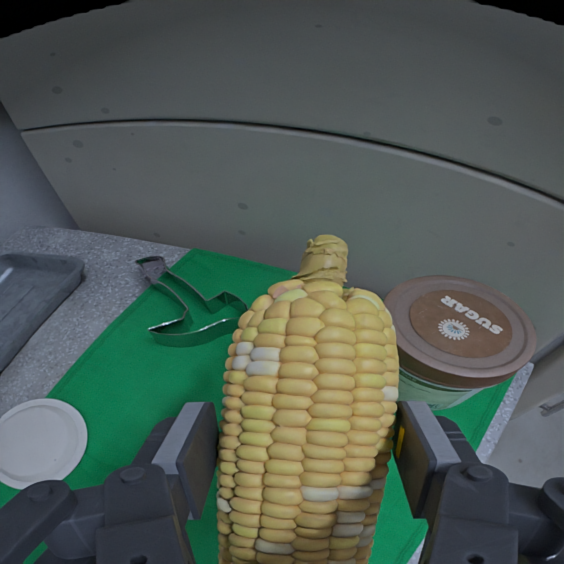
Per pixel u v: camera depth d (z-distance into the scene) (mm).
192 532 300
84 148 222
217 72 117
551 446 1259
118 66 103
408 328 231
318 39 74
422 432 98
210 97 148
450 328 231
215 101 152
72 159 242
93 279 337
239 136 192
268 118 166
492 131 130
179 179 261
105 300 332
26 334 312
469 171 174
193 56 97
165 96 147
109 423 312
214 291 333
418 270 305
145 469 84
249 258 375
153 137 203
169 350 322
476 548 58
